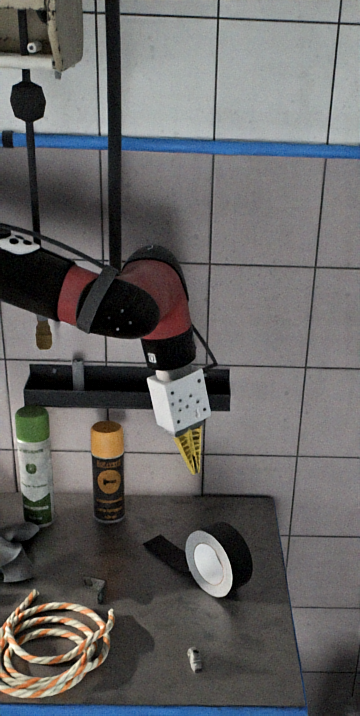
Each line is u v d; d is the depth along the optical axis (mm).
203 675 1366
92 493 1858
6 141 1454
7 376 1716
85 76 1444
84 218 1563
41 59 1163
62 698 1310
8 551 1552
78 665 1347
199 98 1466
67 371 1709
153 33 1414
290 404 1762
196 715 1315
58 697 1311
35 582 1561
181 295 1282
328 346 1700
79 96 1460
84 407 1662
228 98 1467
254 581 1589
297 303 1653
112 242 1427
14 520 1738
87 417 1766
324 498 1879
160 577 1589
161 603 1522
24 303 1172
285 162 1522
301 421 1782
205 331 1678
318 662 2120
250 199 1553
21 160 1509
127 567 1612
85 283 1151
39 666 1369
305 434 1798
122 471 1705
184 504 1817
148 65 1438
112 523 1742
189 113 1477
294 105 1475
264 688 1345
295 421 1782
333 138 1503
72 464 1821
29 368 1705
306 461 1831
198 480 1848
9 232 1161
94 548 1662
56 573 1587
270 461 1829
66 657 1374
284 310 1660
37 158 1508
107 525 1735
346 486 1865
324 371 1726
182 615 1495
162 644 1426
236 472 1840
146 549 1666
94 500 1734
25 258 1148
